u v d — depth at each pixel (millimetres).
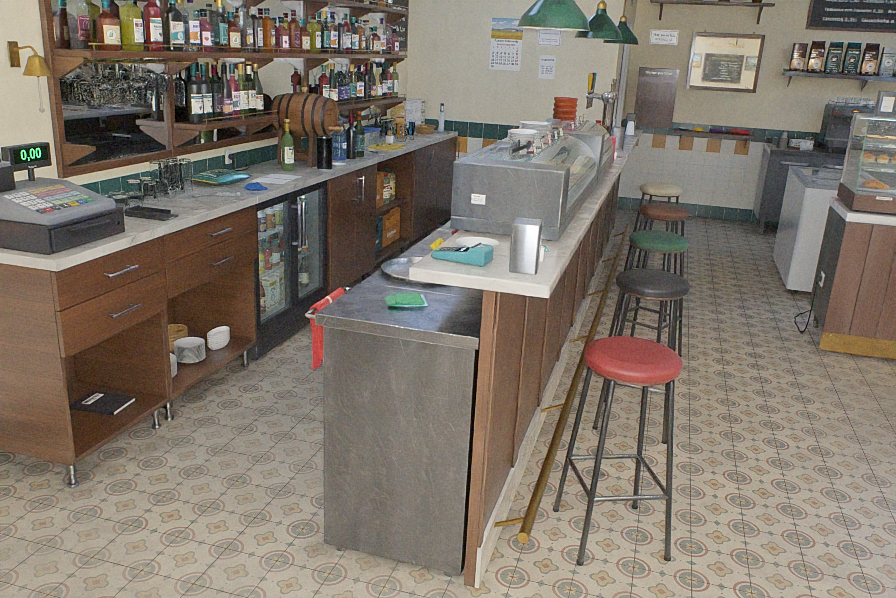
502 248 2586
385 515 2622
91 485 3069
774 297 6000
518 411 2969
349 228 5241
